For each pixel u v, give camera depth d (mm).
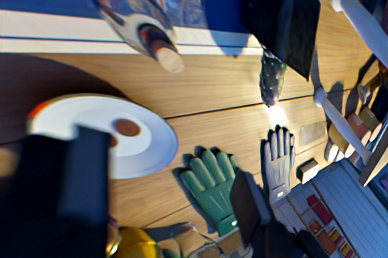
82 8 130
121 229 247
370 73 554
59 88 143
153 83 184
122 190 221
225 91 245
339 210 2489
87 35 138
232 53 224
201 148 269
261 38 197
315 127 492
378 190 2816
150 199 255
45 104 134
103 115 168
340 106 532
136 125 189
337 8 292
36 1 117
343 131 405
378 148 335
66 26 130
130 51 160
